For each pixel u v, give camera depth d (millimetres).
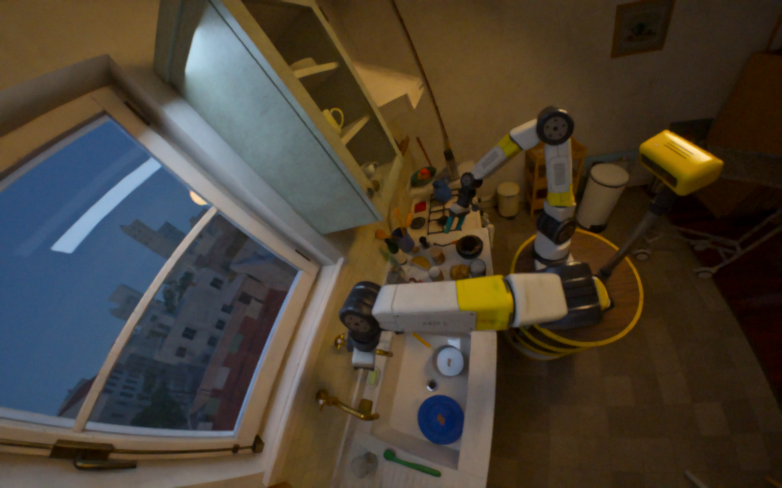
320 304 655
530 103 1105
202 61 209
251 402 404
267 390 458
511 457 744
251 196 474
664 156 175
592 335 444
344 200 506
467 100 1256
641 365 621
